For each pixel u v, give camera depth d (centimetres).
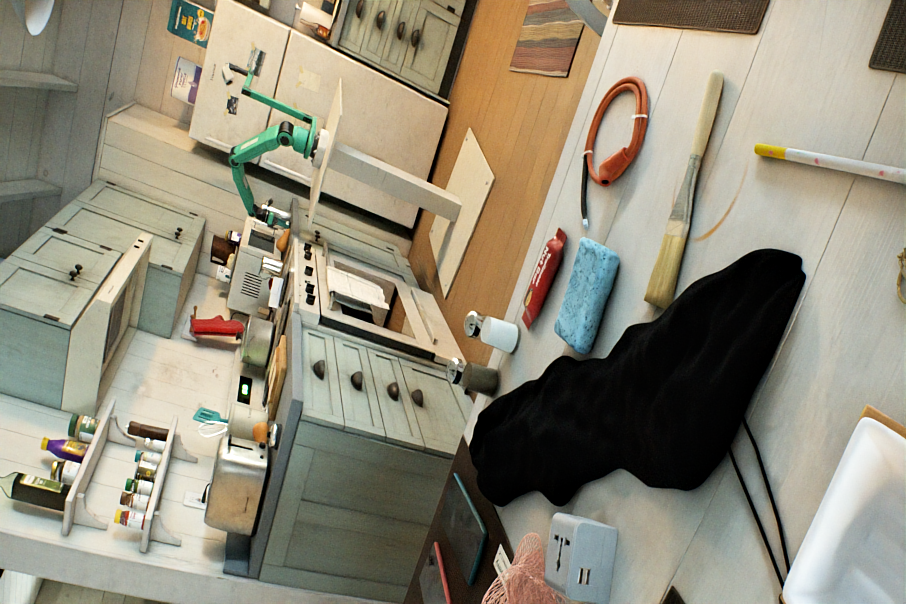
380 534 206.4
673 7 66.7
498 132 307.2
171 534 193.1
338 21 362.1
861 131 41.5
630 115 71.0
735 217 52.0
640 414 53.8
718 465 48.1
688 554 48.9
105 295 215.1
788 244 46.0
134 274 267.0
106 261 263.7
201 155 359.3
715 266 53.1
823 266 42.6
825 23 46.3
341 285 257.3
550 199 85.8
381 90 371.6
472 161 331.0
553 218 83.8
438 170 393.9
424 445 201.4
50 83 357.8
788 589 35.0
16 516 171.8
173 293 291.8
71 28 370.6
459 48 398.6
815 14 47.5
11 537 166.1
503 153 294.9
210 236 374.4
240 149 302.4
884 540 32.2
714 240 53.9
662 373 51.9
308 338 229.8
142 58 389.8
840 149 43.0
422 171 396.5
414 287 349.2
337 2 382.6
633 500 56.7
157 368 273.0
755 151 50.4
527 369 81.6
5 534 165.2
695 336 50.3
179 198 361.3
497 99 319.0
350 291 253.8
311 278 267.7
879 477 33.2
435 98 442.0
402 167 391.7
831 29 45.6
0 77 319.3
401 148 387.4
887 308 37.3
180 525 202.6
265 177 383.9
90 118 391.5
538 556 65.9
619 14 77.9
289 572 200.6
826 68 45.5
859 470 33.3
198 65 374.1
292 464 187.3
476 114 346.1
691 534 49.1
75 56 376.8
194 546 197.9
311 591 205.6
